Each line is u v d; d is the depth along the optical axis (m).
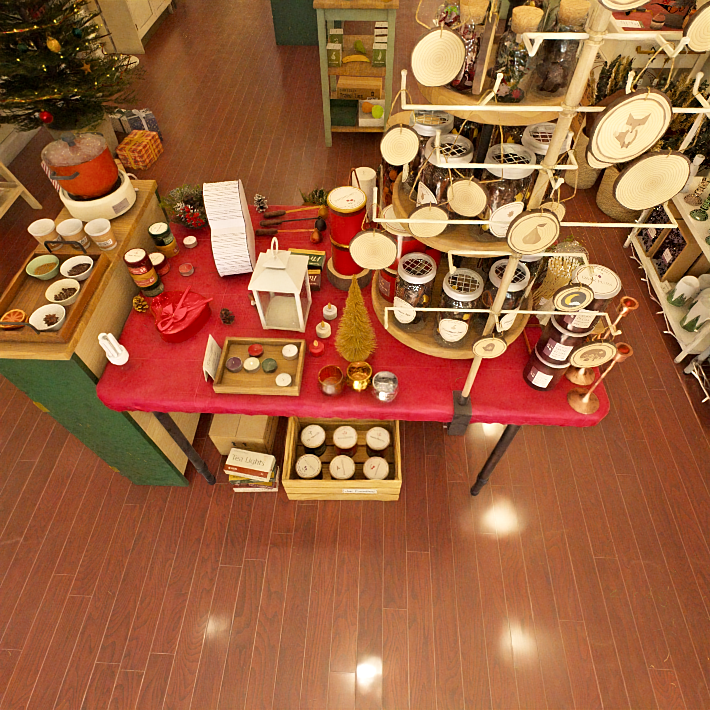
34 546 1.575
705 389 1.824
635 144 0.499
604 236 2.496
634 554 1.541
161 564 1.537
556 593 1.474
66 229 1.168
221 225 1.205
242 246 1.194
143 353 1.133
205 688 1.337
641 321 2.139
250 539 1.582
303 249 1.320
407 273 0.908
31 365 1.046
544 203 0.633
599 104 2.387
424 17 4.395
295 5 3.794
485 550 1.553
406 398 1.050
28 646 1.403
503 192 0.735
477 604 1.458
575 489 1.673
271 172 2.887
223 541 1.579
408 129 0.557
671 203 2.129
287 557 1.546
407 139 0.567
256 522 1.615
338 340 1.110
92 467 1.742
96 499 1.669
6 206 2.462
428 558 1.540
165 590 1.490
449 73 0.504
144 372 1.099
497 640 1.400
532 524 1.602
